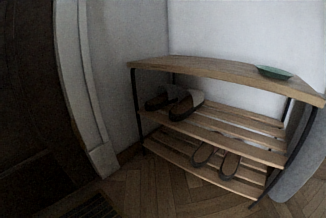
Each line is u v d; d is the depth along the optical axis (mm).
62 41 303
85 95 420
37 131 316
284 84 203
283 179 313
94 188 490
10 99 216
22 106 261
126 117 617
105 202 430
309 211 177
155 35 619
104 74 476
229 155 512
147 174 587
